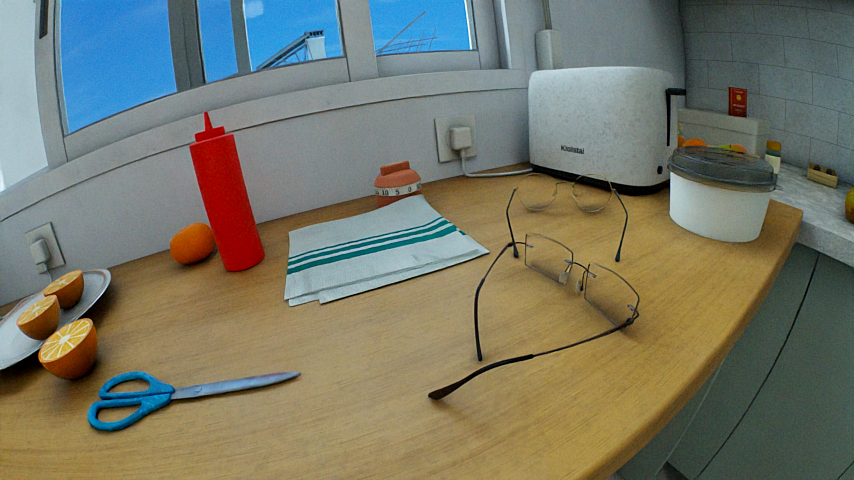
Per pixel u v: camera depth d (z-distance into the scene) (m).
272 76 0.492
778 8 0.470
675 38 0.840
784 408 0.369
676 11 0.811
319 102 0.522
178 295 0.328
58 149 0.353
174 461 0.136
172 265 0.414
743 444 0.460
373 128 0.577
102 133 0.391
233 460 0.143
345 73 0.539
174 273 0.387
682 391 0.149
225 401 0.186
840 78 0.361
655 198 0.431
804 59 0.462
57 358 0.161
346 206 0.561
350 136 0.566
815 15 0.355
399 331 0.245
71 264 0.405
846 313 0.253
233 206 0.350
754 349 0.460
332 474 0.139
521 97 0.674
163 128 0.428
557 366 0.191
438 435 0.158
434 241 0.377
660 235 0.325
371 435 0.162
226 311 0.291
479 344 0.208
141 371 0.208
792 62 0.508
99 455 0.124
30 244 0.344
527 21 0.623
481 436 0.154
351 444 0.157
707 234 0.300
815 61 0.427
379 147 0.592
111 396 0.172
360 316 0.268
